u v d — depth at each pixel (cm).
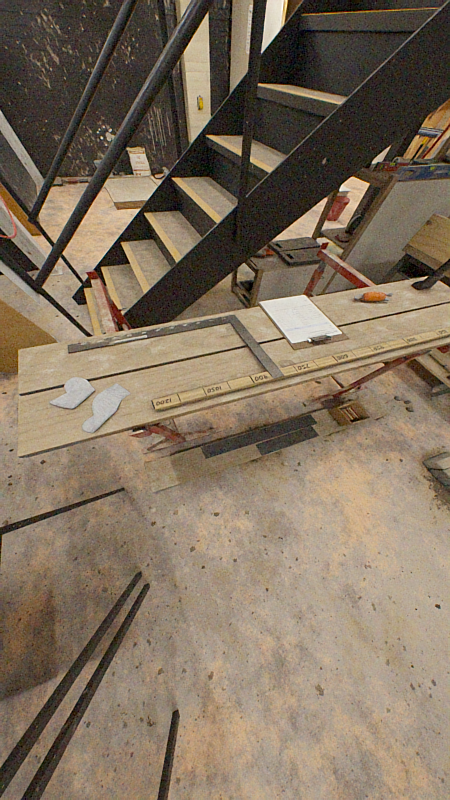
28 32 237.1
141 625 87.7
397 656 86.2
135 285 152.6
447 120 425.6
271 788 69.6
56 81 269.3
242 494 114.9
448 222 107.2
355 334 69.7
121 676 80.5
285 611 91.7
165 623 88.3
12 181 238.2
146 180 339.2
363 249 157.6
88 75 272.0
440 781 71.6
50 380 55.6
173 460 119.2
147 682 80.0
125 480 116.1
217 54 285.5
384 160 204.3
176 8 249.2
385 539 107.0
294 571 98.9
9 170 244.7
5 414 132.9
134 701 77.6
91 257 230.5
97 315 159.0
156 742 73.2
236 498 113.8
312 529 107.9
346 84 85.7
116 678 80.2
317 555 102.4
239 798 68.4
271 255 162.2
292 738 74.9
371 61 76.6
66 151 105.4
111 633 86.1
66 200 305.7
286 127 93.7
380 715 78.3
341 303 78.2
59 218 275.3
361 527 109.3
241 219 90.5
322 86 93.4
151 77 52.3
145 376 57.6
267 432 130.2
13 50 243.8
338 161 83.6
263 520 109.0
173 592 93.3
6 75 256.2
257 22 49.5
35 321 176.3
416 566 101.8
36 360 58.8
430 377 163.1
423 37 60.7
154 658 83.2
